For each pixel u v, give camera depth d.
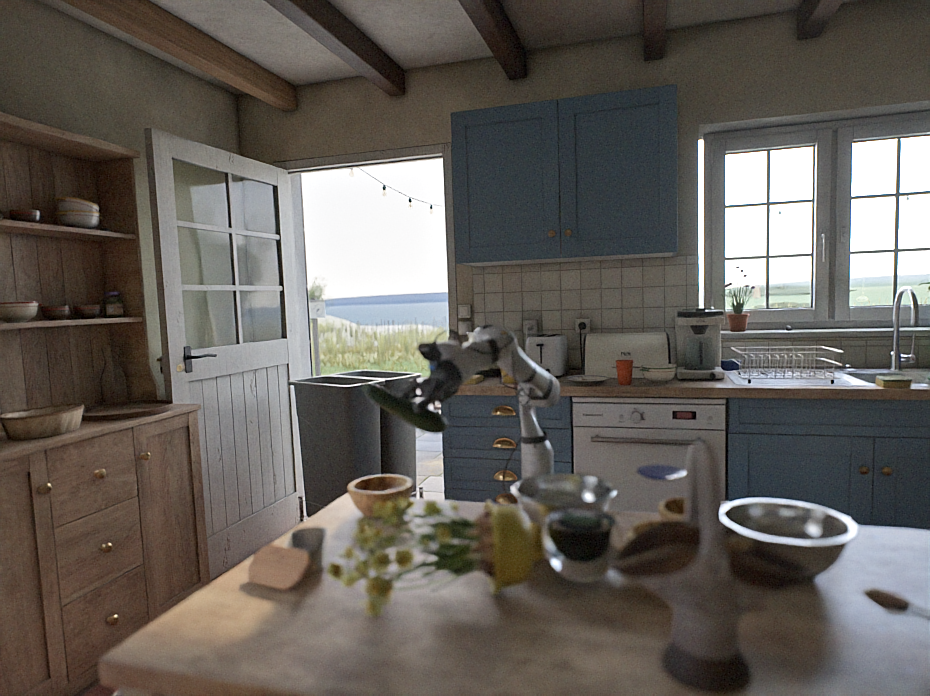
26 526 1.888
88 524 2.087
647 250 2.659
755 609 1.004
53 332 2.413
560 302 3.108
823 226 2.877
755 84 2.774
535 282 3.134
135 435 2.281
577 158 2.712
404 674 0.862
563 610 1.022
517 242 2.823
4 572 1.822
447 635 0.959
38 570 1.922
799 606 1.008
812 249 2.931
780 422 2.351
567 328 3.111
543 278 3.121
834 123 2.844
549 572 1.165
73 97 2.526
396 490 1.467
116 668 0.918
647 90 2.597
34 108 2.364
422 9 2.570
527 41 2.929
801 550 1.025
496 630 0.968
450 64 3.159
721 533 0.778
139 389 2.650
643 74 2.903
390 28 2.738
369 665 0.887
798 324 2.966
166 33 2.493
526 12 2.630
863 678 0.818
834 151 2.855
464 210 2.871
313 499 3.311
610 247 2.701
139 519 2.296
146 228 2.888
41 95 2.392
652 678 0.834
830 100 2.698
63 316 2.333
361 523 1.041
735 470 2.406
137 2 2.352
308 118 3.413
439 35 2.828
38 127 2.136
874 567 1.138
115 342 2.662
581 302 3.078
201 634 0.987
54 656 1.964
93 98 2.617
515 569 1.031
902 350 2.704
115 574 2.191
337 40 2.541
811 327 2.952
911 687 0.796
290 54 2.983
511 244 2.832
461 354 1.396
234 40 2.804
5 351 2.232
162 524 2.414
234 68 2.902
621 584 1.106
